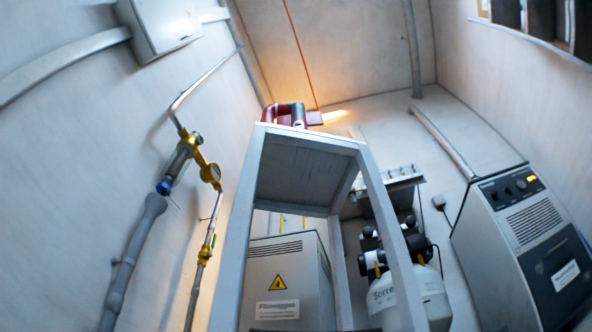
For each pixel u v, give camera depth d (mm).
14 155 241
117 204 571
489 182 855
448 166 1705
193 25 1034
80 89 460
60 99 387
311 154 777
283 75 2939
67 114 415
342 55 2731
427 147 1964
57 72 365
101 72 544
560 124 818
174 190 873
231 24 1900
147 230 567
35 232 276
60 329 243
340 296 655
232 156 1516
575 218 713
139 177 692
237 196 464
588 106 477
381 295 841
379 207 535
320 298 866
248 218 427
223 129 1462
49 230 318
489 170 1490
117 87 623
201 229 993
